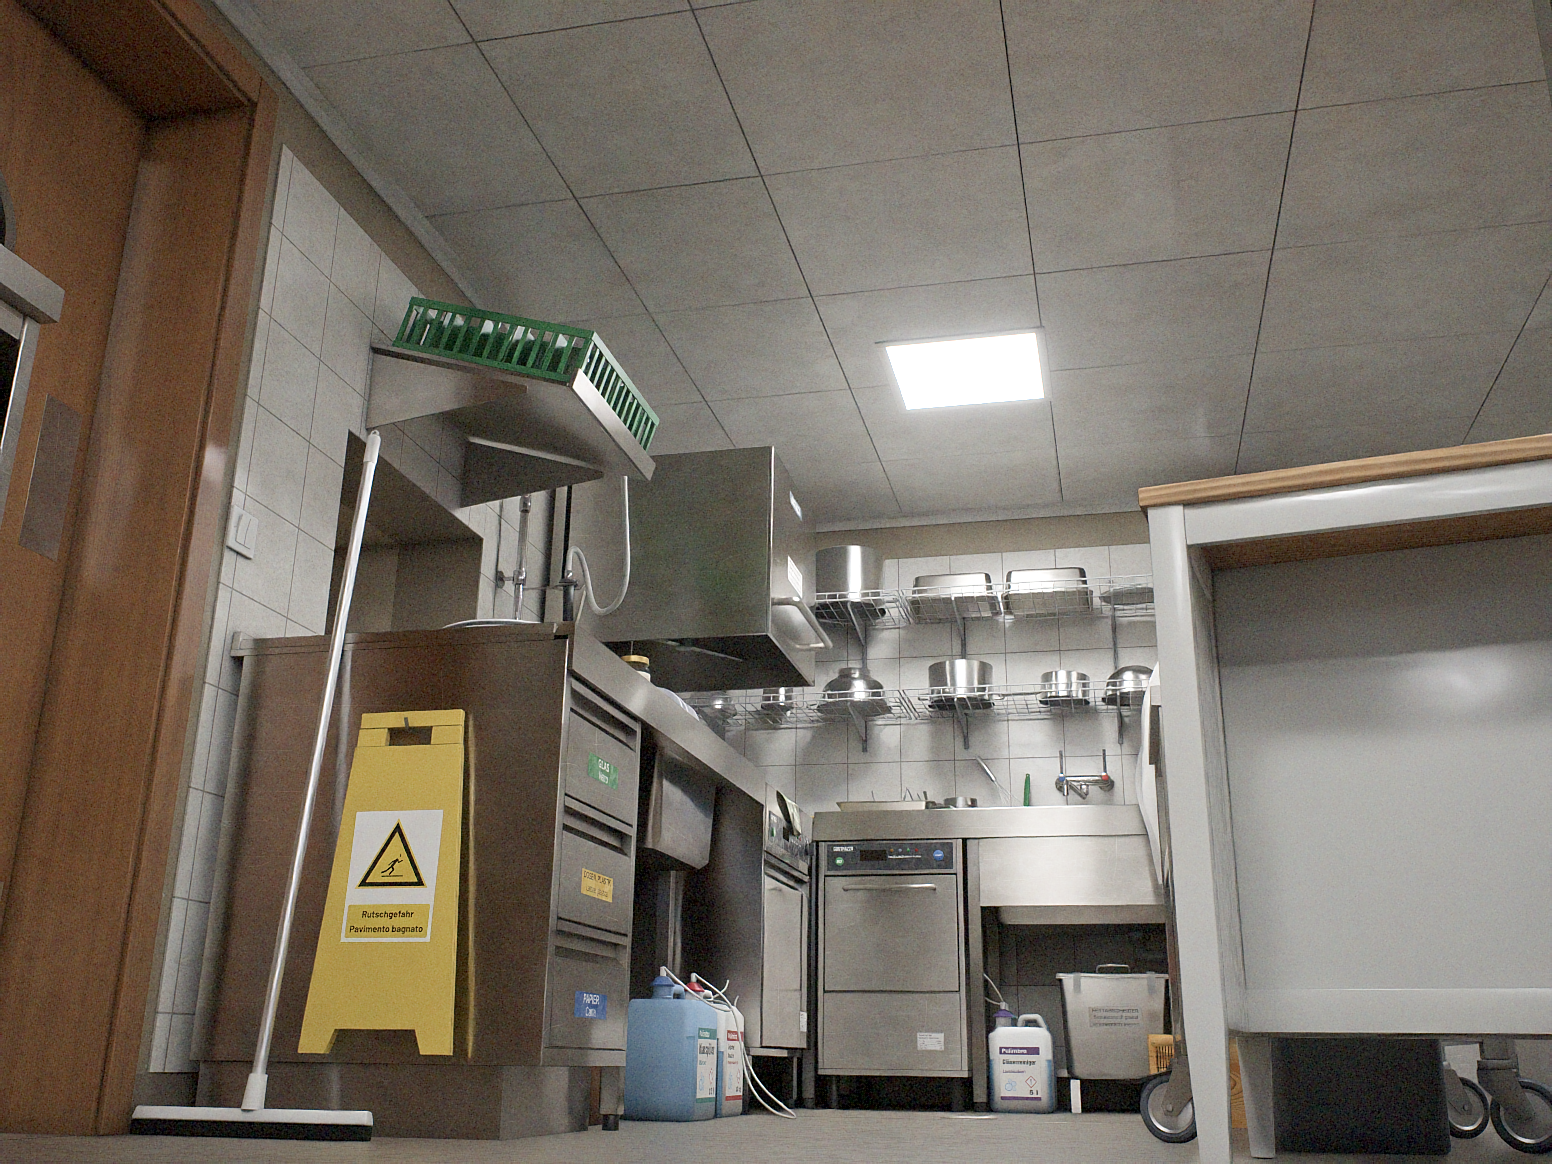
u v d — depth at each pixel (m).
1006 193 3.589
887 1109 4.458
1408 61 3.099
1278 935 2.079
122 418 2.828
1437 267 3.890
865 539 5.708
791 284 4.024
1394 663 2.128
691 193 3.609
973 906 4.499
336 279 3.318
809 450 5.111
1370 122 3.300
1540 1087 2.528
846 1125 3.241
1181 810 1.885
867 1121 3.488
